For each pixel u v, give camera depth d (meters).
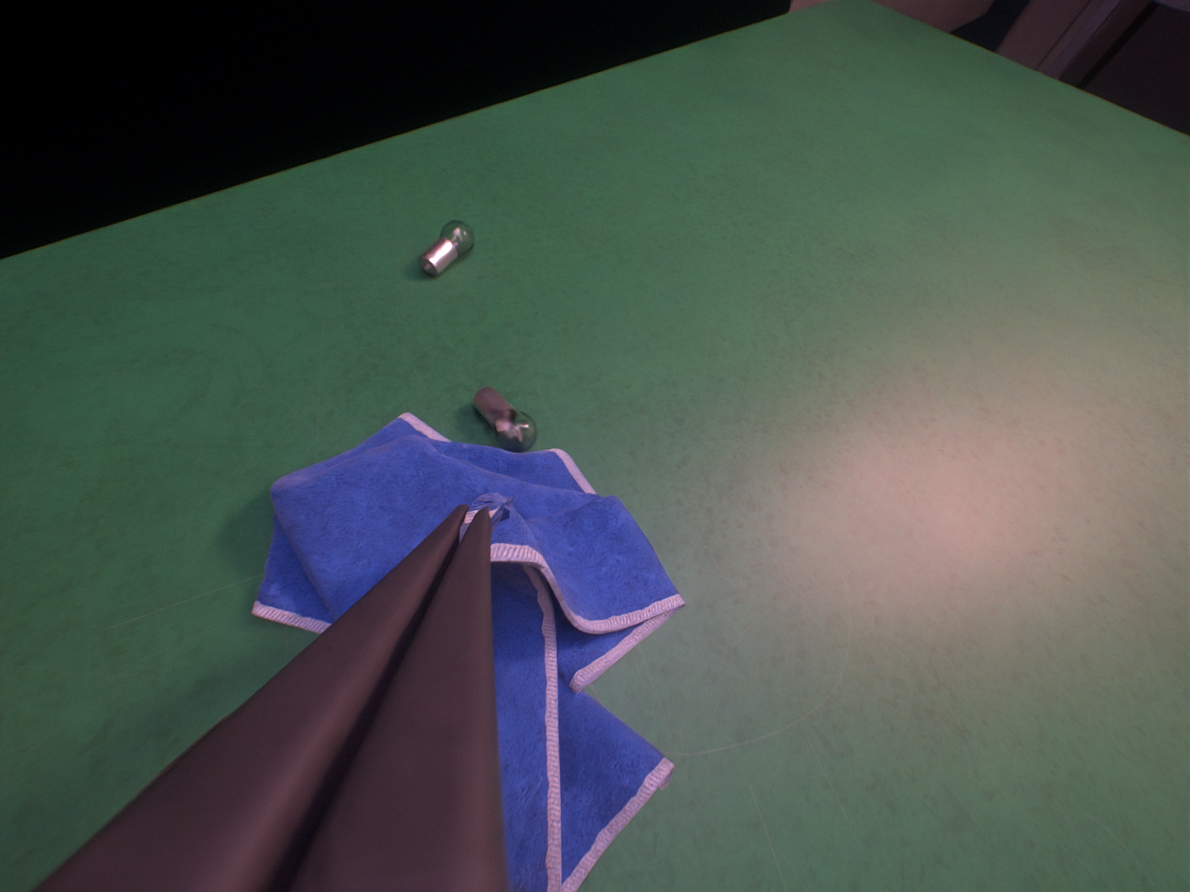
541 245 0.337
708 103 0.482
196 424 0.236
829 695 0.204
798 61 0.567
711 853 0.172
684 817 0.176
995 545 0.252
